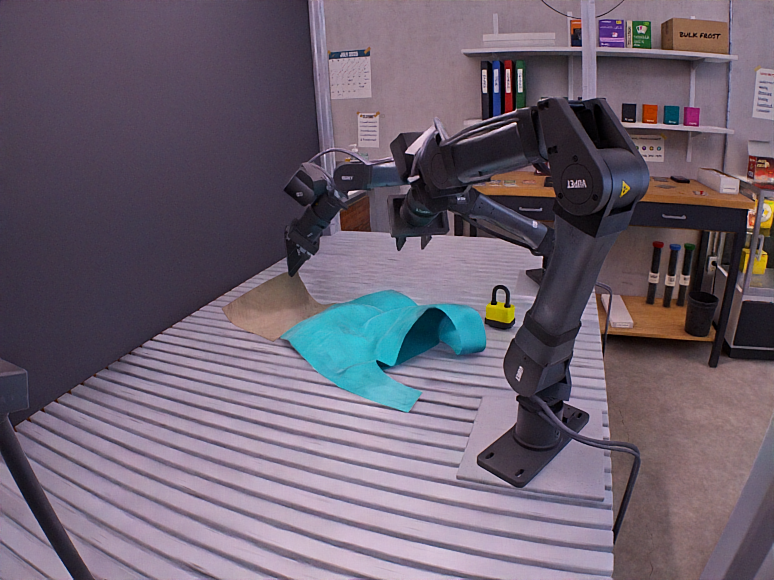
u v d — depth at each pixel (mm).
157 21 923
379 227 2686
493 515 520
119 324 927
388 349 871
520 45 2283
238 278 1306
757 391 1923
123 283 931
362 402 763
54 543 340
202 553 482
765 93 2070
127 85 880
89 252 845
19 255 702
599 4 2241
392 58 2739
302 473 609
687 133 2318
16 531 485
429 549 482
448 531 504
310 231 1028
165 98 985
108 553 474
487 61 2312
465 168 595
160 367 891
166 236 1038
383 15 2658
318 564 478
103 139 846
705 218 1943
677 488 1480
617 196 423
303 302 1143
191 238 1117
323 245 1631
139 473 620
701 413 1852
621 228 462
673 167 2411
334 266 1410
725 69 2115
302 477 601
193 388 817
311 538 518
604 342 1136
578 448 600
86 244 836
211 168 1160
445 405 746
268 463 629
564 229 474
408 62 2717
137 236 958
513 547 472
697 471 1537
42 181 731
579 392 736
